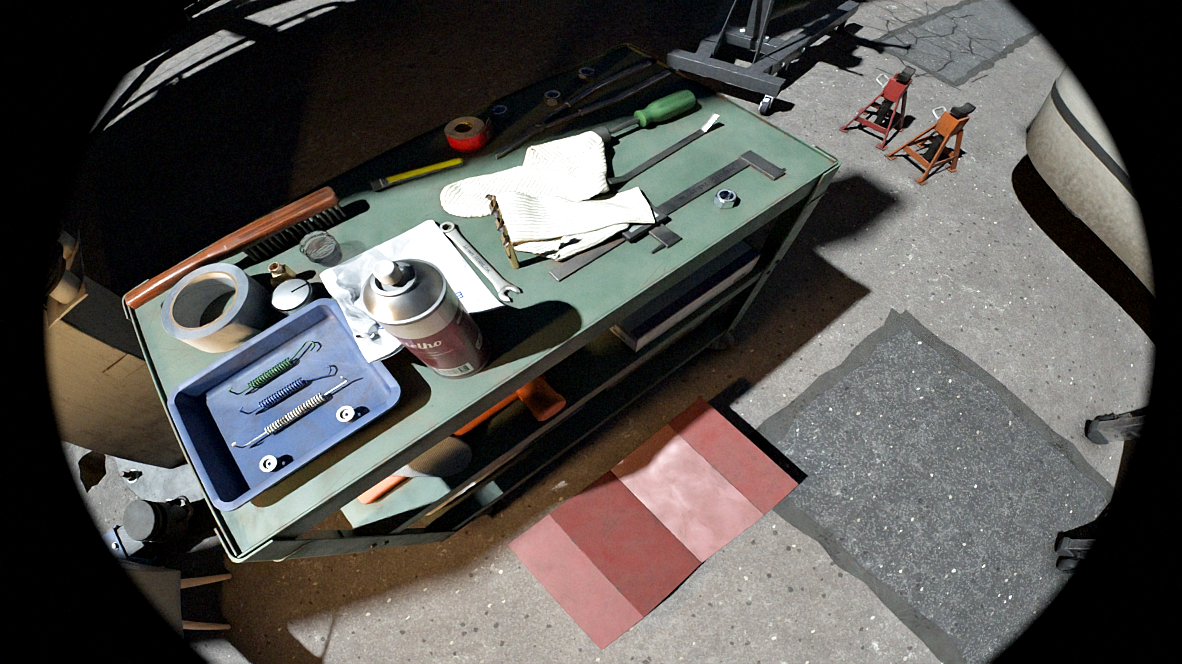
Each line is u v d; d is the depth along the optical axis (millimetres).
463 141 621
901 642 921
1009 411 1175
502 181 605
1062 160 1173
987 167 1626
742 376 1243
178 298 485
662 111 640
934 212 1514
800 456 1139
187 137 1806
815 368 1251
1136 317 1305
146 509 920
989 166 1629
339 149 1708
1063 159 1168
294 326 489
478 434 717
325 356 490
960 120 1385
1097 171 1067
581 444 1164
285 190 1613
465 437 715
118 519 1054
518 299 524
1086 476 1072
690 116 670
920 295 1356
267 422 455
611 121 666
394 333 366
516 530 1069
